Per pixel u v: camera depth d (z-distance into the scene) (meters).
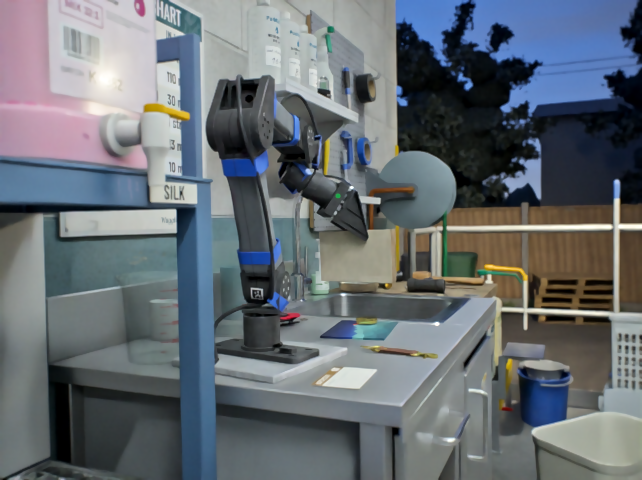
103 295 1.062
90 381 0.916
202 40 1.365
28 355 0.875
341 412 0.745
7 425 0.842
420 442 0.834
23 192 0.506
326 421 0.790
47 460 0.900
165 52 0.767
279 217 1.754
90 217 1.044
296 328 1.237
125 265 1.139
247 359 0.913
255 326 0.924
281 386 0.801
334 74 2.097
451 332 1.169
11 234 0.848
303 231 1.908
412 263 3.019
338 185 1.141
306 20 1.929
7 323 0.842
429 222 2.409
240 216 0.900
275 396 0.783
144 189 0.651
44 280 0.902
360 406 0.734
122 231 1.120
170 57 0.764
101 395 0.951
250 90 0.908
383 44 2.740
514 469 2.533
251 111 0.842
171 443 0.897
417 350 1.011
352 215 1.137
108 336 1.074
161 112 0.606
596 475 1.436
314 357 0.918
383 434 0.730
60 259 0.992
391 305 1.730
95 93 0.612
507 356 2.681
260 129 0.837
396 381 0.817
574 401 3.341
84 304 1.021
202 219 0.756
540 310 3.364
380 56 2.696
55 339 0.963
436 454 0.936
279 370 0.843
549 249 10.578
